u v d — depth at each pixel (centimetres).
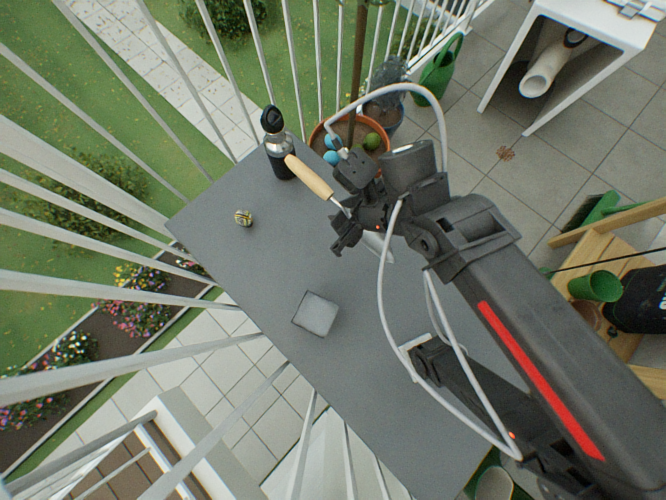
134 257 44.5
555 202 126.2
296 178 69.8
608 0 94.0
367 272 62.9
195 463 21.1
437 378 43.6
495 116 140.0
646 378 47.1
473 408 33.5
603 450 16.3
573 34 103.1
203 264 63.5
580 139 136.0
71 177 54.0
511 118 139.7
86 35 42.5
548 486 21.2
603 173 130.5
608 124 138.5
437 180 26.8
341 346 58.3
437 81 127.2
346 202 46.1
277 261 63.6
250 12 59.0
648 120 139.2
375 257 63.9
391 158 26.8
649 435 15.6
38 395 16.9
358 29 58.6
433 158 27.2
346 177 31.8
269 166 70.8
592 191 127.8
